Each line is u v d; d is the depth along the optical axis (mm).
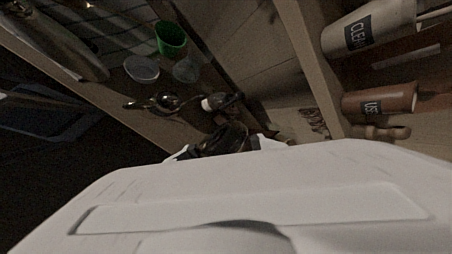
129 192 72
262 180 60
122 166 1087
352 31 165
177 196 62
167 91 266
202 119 503
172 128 450
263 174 64
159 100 255
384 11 141
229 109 554
